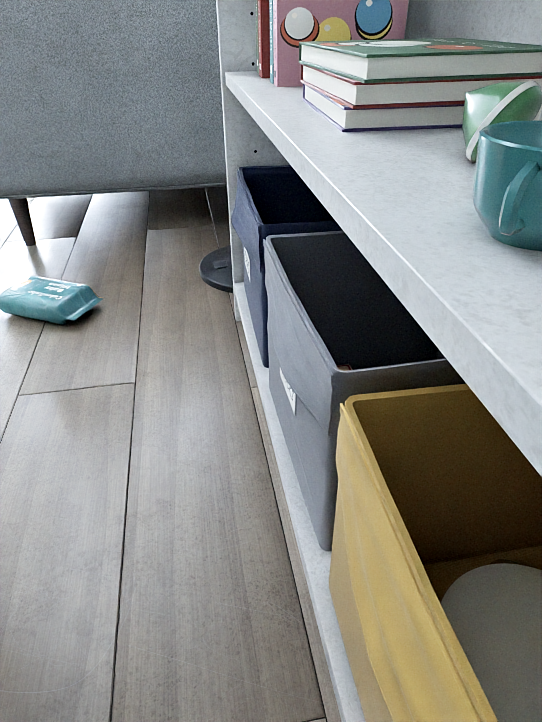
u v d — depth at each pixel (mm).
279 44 603
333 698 473
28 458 728
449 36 671
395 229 228
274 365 634
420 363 383
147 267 1259
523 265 195
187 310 1079
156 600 552
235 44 765
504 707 345
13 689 481
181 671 493
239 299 931
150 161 1265
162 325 1029
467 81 393
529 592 412
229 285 1137
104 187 1289
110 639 518
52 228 1487
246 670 493
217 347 960
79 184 1268
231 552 600
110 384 870
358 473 314
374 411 357
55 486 685
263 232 633
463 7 633
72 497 669
